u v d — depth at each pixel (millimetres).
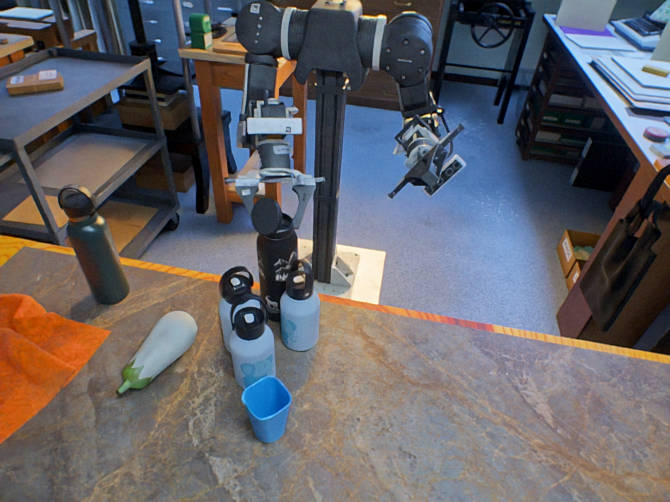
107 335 854
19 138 1216
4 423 709
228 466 682
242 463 686
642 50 2328
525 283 2115
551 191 2771
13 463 666
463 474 690
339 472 683
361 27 876
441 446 723
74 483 650
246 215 2415
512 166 2991
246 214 2422
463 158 3040
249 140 940
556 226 2486
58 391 755
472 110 3694
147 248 2169
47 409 735
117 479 658
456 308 1969
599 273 1501
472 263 2207
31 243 1053
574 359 870
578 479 692
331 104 991
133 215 2128
